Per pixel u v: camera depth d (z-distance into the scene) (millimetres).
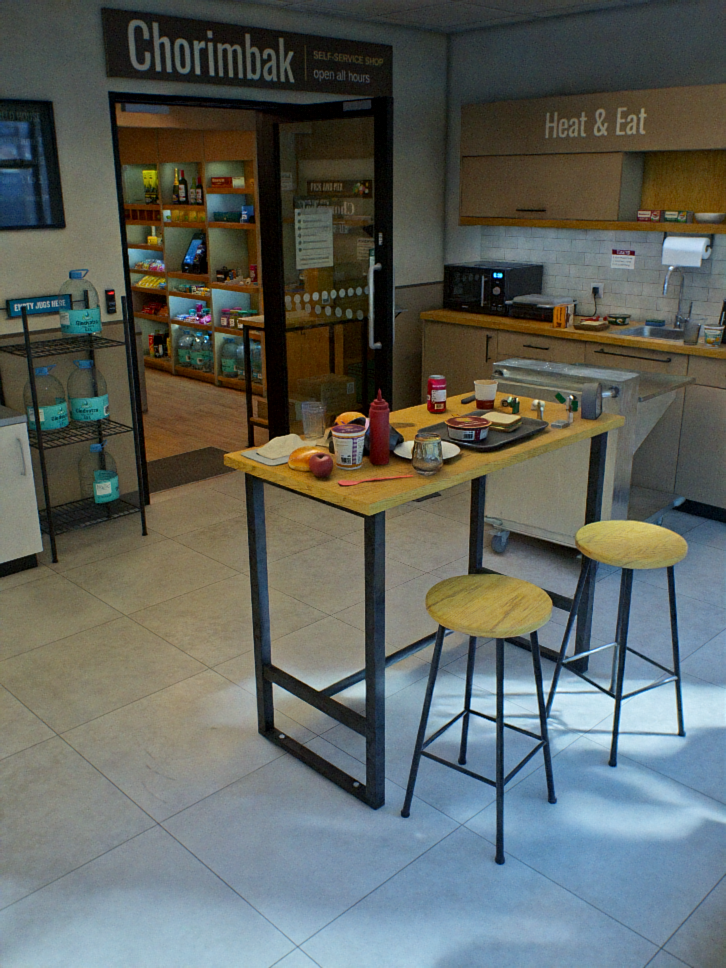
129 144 7978
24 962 2065
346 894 2257
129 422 4800
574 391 3745
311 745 2856
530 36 5378
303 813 2548
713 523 4656
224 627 3618
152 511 4900
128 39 4292
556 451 3971
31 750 2842
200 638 3532
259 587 2728
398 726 2951
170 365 8329
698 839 2432
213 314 7652
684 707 3040
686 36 4726
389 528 4630
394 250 5892
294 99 5070
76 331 4185
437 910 2204
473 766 2746
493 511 4274
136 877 2317
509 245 5815
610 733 2902
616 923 2159
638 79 4966
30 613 3749
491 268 5455
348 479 2378
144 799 2612
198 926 2163
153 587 3981
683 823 2493
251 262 7749
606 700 3086
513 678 3228
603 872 2320
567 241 5504
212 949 2097
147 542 4479
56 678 3255
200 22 4533
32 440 4440
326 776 2694
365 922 2170
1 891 2274
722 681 3195
